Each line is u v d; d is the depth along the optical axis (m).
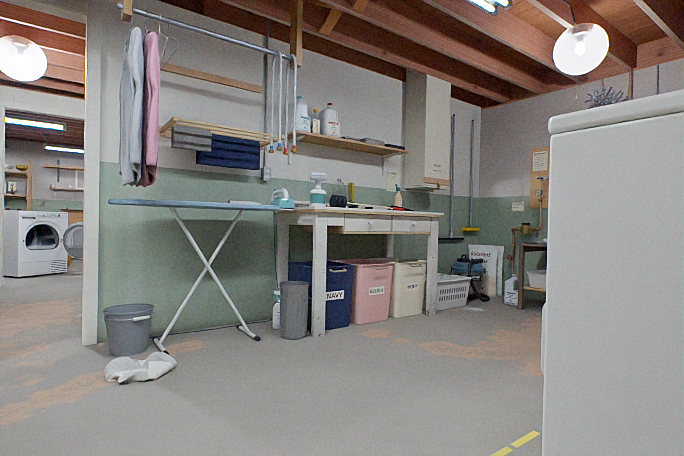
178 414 1.507
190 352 2.223
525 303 3.883
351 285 2.848
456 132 4.347
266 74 2.951
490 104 4.669
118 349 2.128
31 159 7.079
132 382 1.795
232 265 2.845
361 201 3.555
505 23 2.943
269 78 2.987
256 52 2.920
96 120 2.317
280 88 2.298
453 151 4.246
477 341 2.555
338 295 2.781
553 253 0.508
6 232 4.858
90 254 2.314
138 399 1.626
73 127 6.330
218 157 2.624
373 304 2.987
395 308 3.161
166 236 2.573
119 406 1.562
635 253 0.435
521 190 4.185
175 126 2.377
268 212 3.007
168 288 2.588
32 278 4.824
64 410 1.520
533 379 1.931
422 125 3.675
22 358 2.072
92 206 2.314
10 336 2.452
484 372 2.011
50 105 4.457
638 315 0.432
